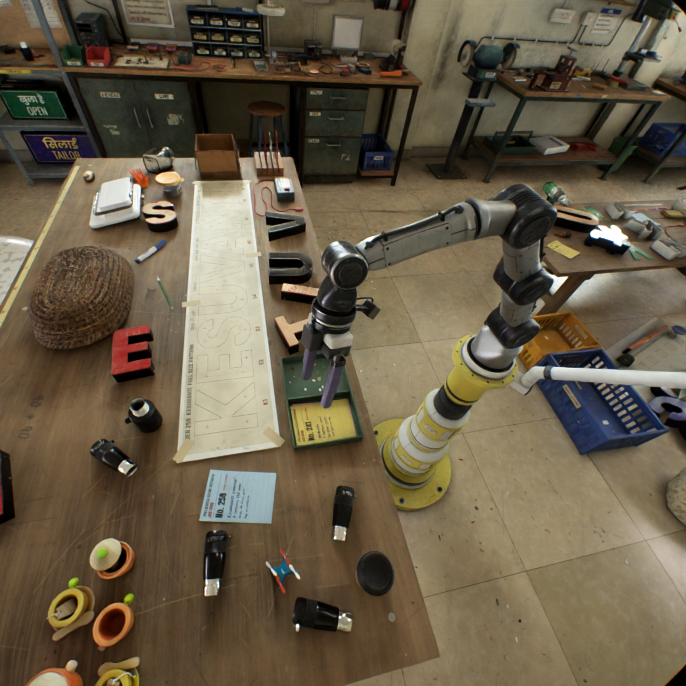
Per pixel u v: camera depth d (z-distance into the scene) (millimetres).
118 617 603
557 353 1881
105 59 2215
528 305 723
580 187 3627
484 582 1362
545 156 3486
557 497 1593
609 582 1399
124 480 750
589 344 2053
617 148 3741
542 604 1334
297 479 782
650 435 1650
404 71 2674
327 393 574
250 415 864
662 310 2488
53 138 2719
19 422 810
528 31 3060
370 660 602
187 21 2587
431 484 1537
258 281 1167
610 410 1904
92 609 607
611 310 2443
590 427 1668
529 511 1544
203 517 714
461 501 1547
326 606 618
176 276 1157
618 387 1850
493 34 3026
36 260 1150
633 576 1419
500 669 1207
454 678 1183
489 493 1579
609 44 3251
